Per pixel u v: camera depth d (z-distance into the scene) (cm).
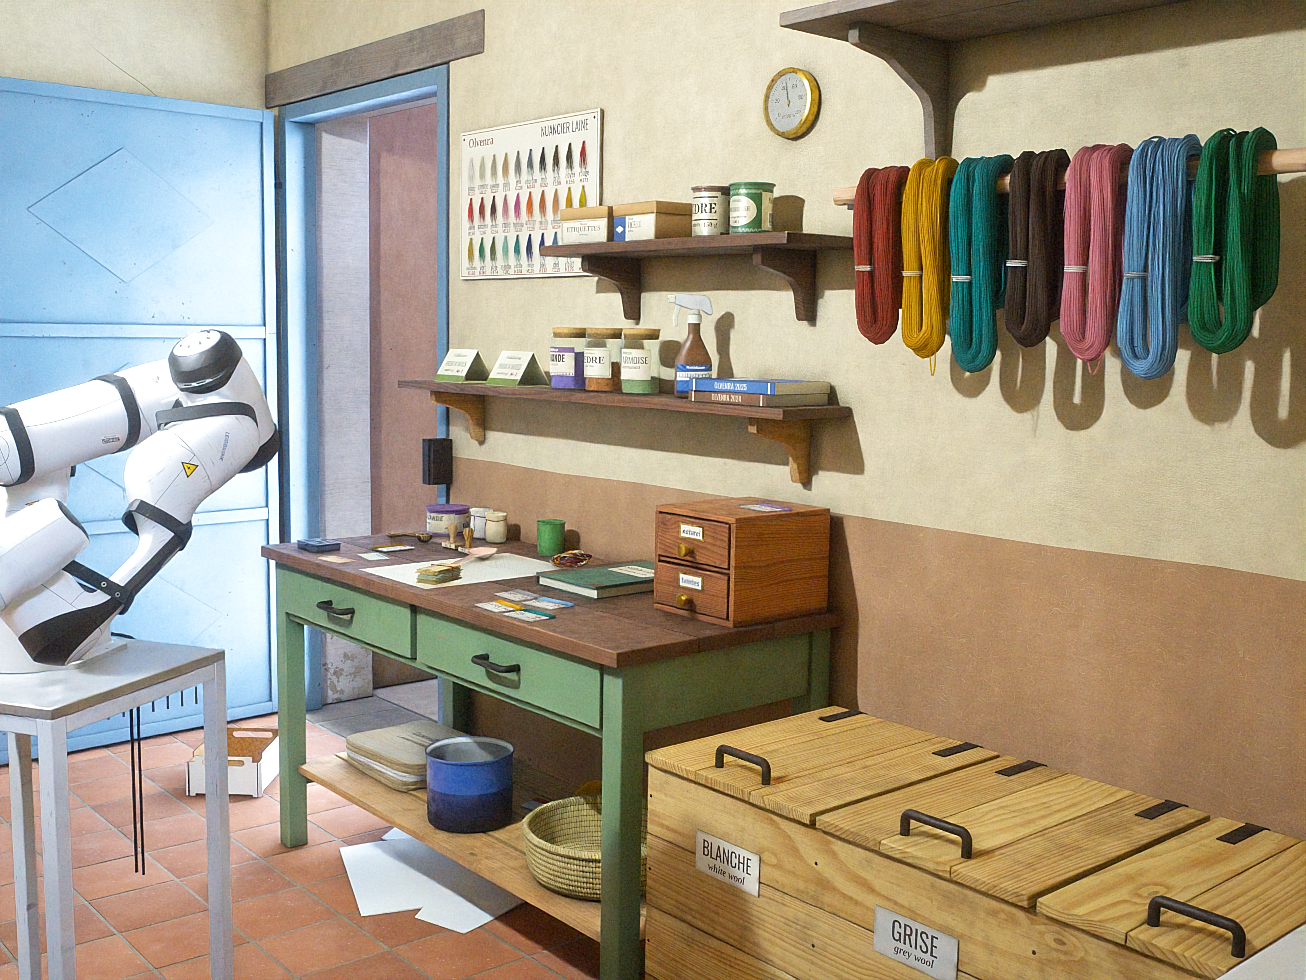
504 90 359.9
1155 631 228.0
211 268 447.4
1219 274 200.2
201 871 340.9
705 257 305.3
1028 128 240.3
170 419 181.8
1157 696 228.5
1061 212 219.2
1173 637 225.6
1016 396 245.8
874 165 267.1
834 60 273.1
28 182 405.0
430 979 286.9
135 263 429.5
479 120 369.7
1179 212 198.0
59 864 183.3
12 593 160.1
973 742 257.8
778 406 269.1
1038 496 243.7
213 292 448.8
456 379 358.8
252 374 194.7
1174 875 185.4
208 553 456.6
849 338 274.9
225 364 188.8
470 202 372.4
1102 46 228.3
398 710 488.0
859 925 202.7
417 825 315.0
